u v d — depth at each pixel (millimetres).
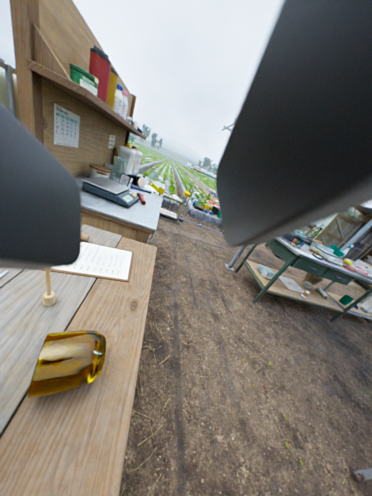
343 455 1008
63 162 788
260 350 1450
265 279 2167
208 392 1008
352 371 1699
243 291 2192
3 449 184
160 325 1269
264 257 3907
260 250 4299
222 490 709
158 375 980
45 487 176
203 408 930
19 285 343
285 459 882
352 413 1282
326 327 2258
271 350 1501
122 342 329
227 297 1933
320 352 1754
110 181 908
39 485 175
